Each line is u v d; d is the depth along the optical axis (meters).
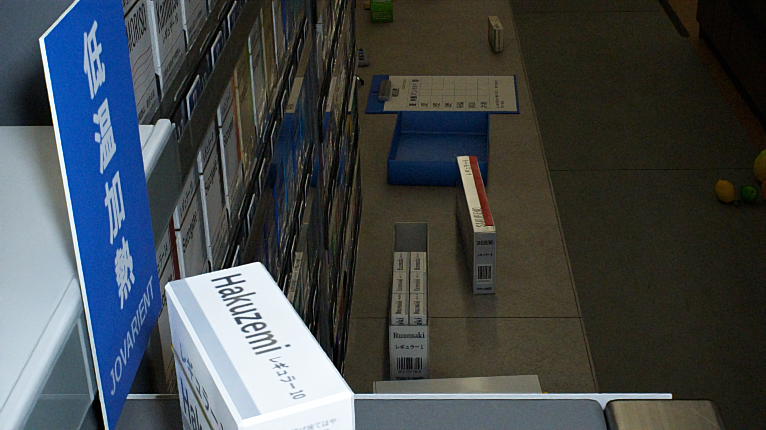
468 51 2.708
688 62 4.874
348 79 1.684
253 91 0.789
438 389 1.466
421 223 1.733
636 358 2.919
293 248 0.960
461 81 2.518
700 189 3.780
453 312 1.676
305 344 0.226
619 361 2.909
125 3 0.453
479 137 2.242
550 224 1.915
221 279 0.250
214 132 0.641
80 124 0.289
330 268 1.394
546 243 1.856
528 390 1.459
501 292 1.723
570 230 3.546
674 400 0.353
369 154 2.189
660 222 3.579
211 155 0.631
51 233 0.332
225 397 0.212
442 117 2.248
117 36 0.324
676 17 5.429
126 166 0.333
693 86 4.621
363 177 2.097
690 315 3.094
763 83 4.104
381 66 2.630
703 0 4.984
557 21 5.424
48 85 0.267
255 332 0.231
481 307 1.686
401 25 2.899
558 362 1.555
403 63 2.644
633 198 3.733
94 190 0.301
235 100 0.712
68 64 0.280
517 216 1.944
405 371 1.509
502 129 2.282
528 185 2.051
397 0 3.096
